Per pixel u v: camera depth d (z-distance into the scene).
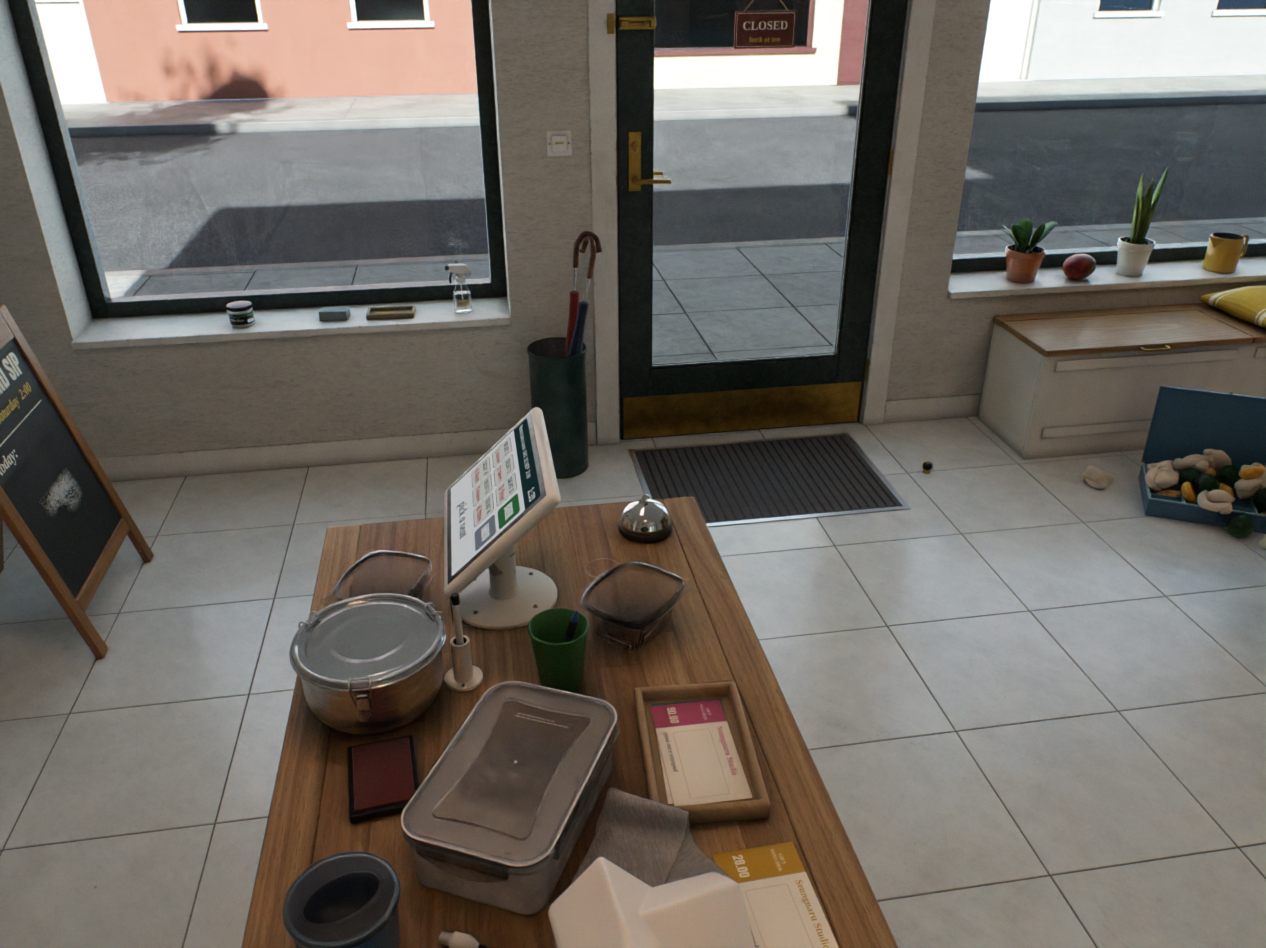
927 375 4.039
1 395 2.650
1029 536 3.307
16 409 2.700
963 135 3.603
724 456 3.824
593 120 3.350
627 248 3.591
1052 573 3.112
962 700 2.588
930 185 3.670
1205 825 2.218
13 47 3.139
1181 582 3.065
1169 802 2.277
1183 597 2.994
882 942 0.920
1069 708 2.559
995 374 3.961
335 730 1.172
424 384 3.702
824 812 1.058
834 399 4.018
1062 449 3.810
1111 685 2.639
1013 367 3.824
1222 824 2.220
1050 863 2.127
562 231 3.524
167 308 3.637
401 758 1.113
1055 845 2.169
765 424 4.019
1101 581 3.072
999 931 1.980
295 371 3.598
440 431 3.800
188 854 2.155
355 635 1.184
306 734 1.166
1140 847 2.164
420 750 1.142
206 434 3.652
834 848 1.016
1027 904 2.036
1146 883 2.080
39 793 2.312
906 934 1.975
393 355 3.631
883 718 2.529
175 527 3.375
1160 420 3.563
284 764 1.123
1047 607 2.952
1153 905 2.033
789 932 0.928
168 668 2.713
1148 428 3.824
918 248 3.777
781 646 2.790
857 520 3.403
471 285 3.783
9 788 2.326
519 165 3.395
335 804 1.070
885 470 3.729
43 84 3.243
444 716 1.193
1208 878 2.091
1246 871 2.107
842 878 0.983
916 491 3.583
